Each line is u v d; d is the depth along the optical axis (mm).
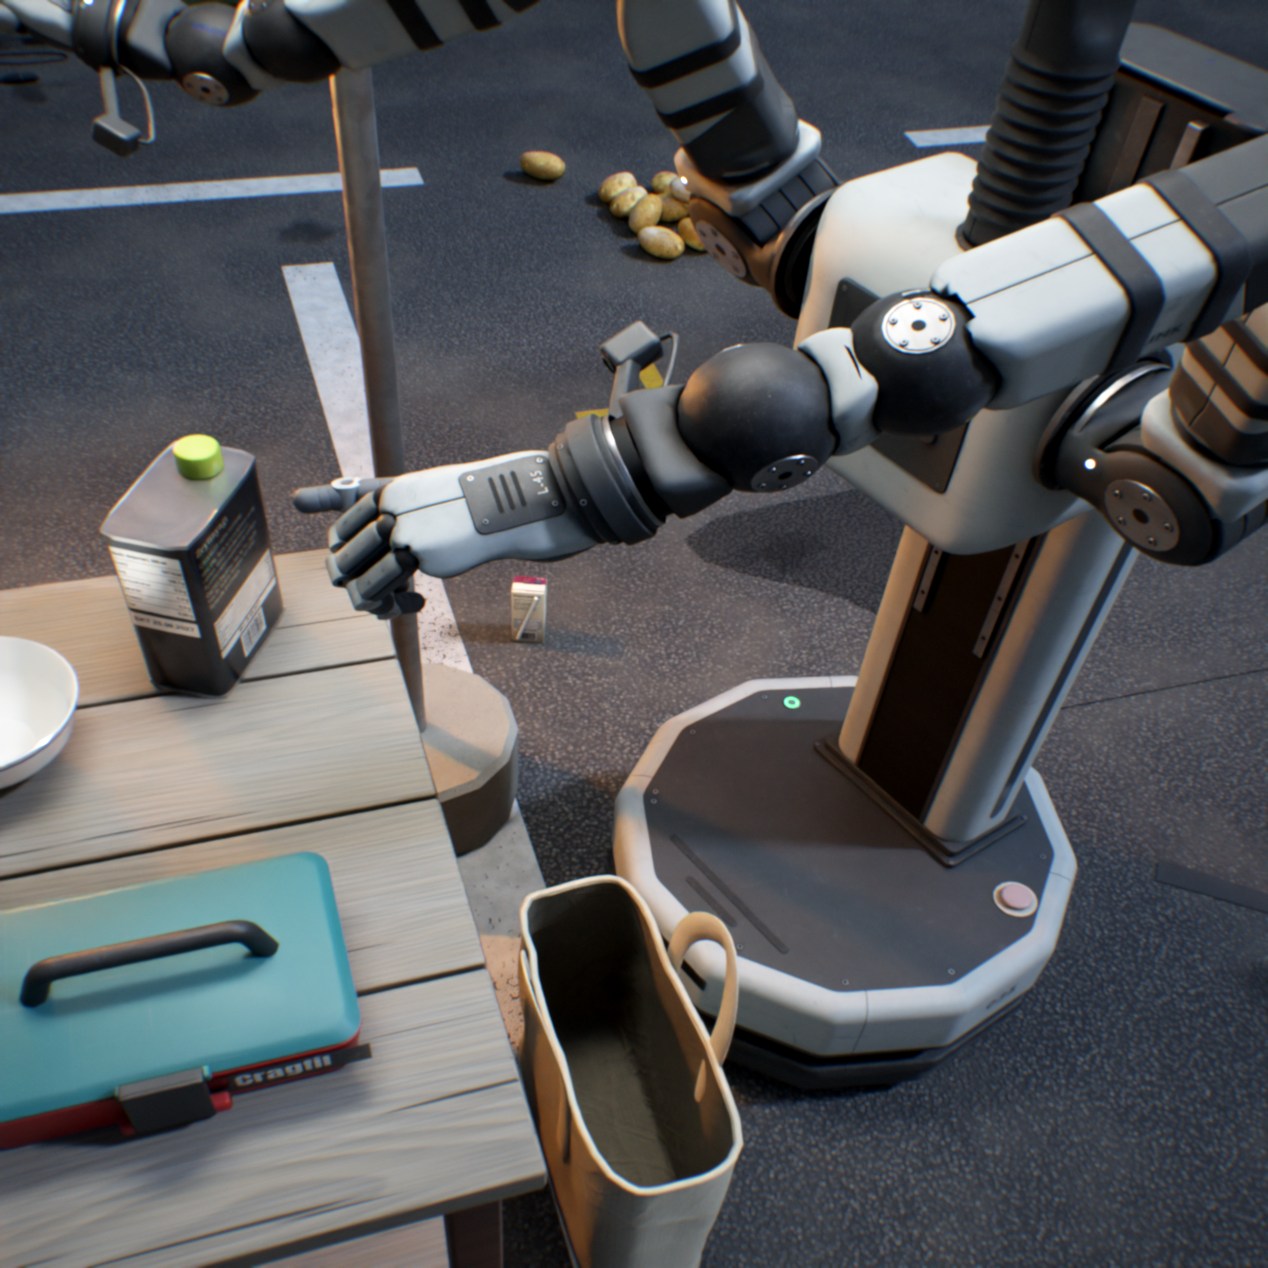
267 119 3259
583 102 3451
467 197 3065
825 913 1500
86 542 2181
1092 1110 1616
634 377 658
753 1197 1513
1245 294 603
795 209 1066
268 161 3114
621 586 2198
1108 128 989
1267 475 811
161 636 1007
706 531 2310
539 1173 813
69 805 975
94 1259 761
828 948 1469
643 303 2806
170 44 934
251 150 3145
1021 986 1526
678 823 1573
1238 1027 1710
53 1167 795
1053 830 1606
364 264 1208
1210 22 4129
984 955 1477
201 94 955
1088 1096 1628
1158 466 850
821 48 3797
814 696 1730
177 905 856
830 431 585
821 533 2327
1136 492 872
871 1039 1465
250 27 903
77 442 2356
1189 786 1984
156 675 1048
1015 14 4072
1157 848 1899
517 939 1721
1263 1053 1687
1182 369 791
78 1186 788
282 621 1119
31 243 2795
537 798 1882
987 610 1317
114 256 2784
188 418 2426
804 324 1058
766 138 995
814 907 1505
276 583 1094
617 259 2922
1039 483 945
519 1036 1628
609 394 2571
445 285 2799
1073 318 566
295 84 3402
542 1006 1295
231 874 874
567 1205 1449
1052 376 596
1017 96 862
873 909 1509
